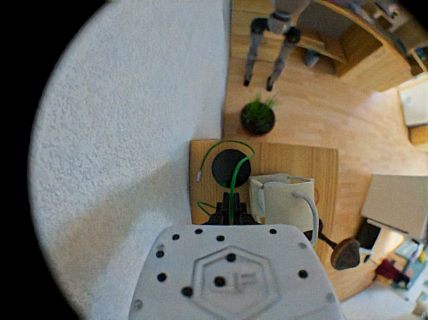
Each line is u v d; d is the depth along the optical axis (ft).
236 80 3.748
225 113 3.767
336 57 3.108
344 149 4.399
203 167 1.039
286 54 2.346
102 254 0.180
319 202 1.197
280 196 0.562
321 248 1.238
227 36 2.315
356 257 0.596
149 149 0.480
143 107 0.390
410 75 2.214
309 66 4.057
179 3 0.288
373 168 4.718
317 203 1.194
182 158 0.893
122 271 0.234
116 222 0.269
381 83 3.682
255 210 0.945
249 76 3.433
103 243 0.196
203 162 1.024
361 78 3.432
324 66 4.167
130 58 0.227
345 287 5.038
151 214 0.487
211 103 1.793
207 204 1.016
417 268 3.882
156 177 0.549
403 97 4.809
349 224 4.634
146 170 0.465
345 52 3.114
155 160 0.537
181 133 0.840
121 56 0.186
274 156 1.113
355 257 0.598
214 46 1.340
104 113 0.207
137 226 0.376
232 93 3.758
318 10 2.102
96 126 0.188
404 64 1.603
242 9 1.628
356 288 5.281
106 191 0.242
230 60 3.669
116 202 0.282
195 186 1.037
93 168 0.194
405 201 2.727
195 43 0.723
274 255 0.203
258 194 0.899
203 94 1.290
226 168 0.903
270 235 0.251
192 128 1.073
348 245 0.663
